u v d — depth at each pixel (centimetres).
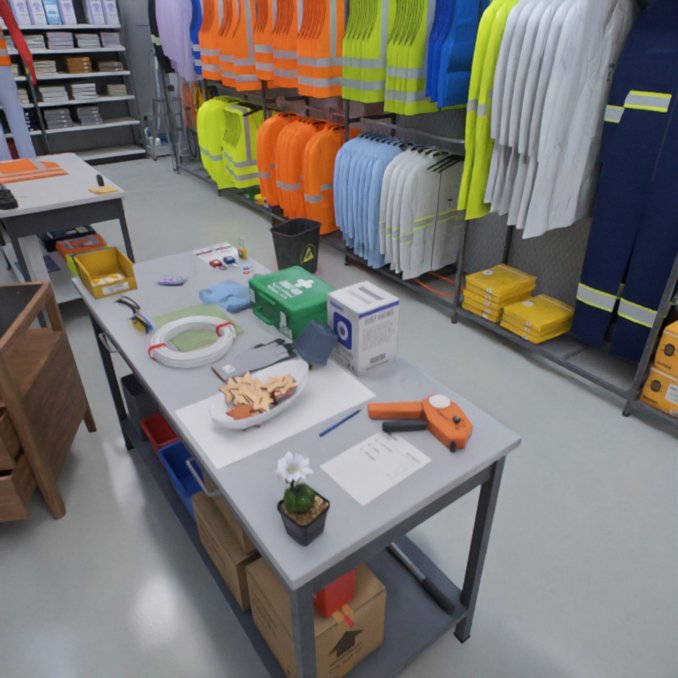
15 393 185.0
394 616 162.2
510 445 127.6
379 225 351.7
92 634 176.0
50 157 406.3
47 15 609.8
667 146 233.0
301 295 169.9
